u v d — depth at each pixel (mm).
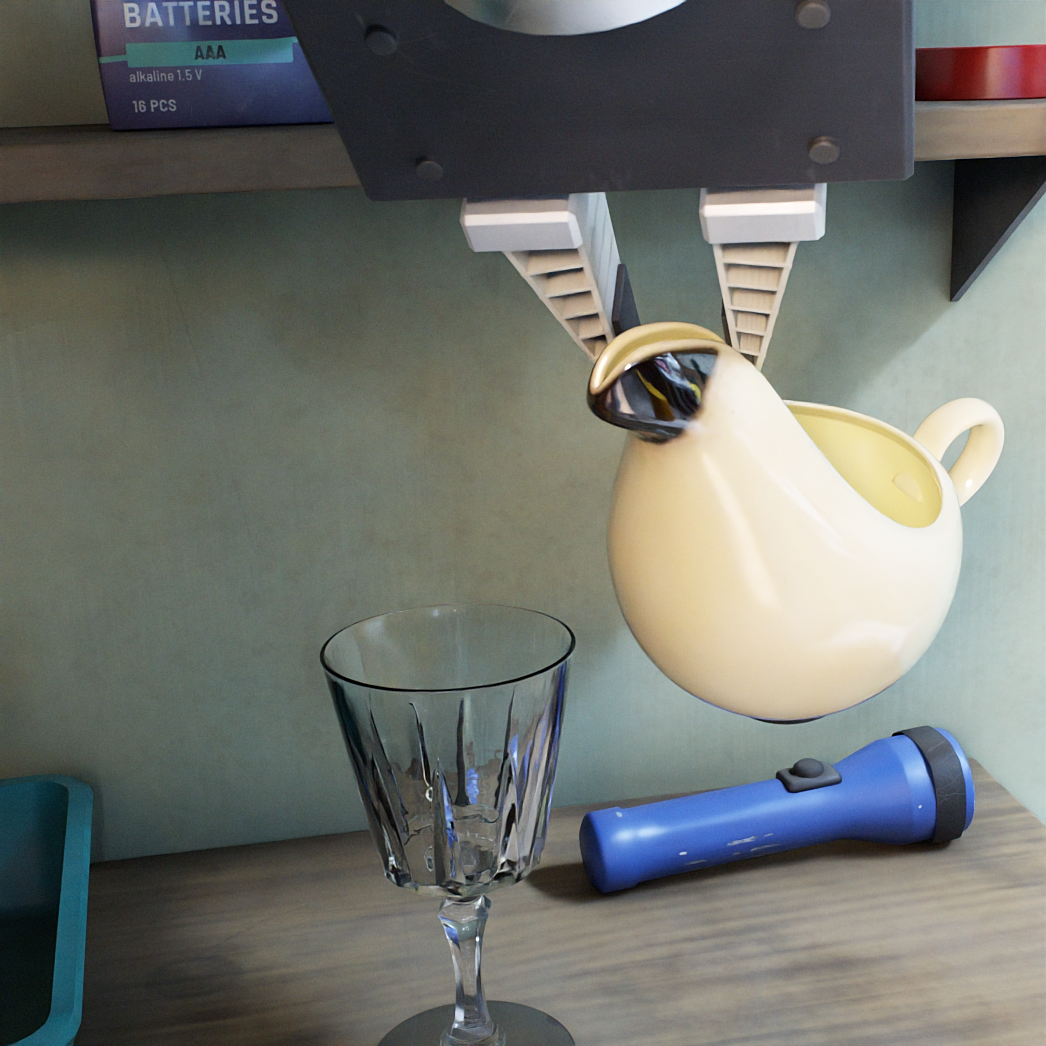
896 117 320
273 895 712
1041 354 772
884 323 752
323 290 695
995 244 703
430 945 668
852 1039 597
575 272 388
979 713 822
